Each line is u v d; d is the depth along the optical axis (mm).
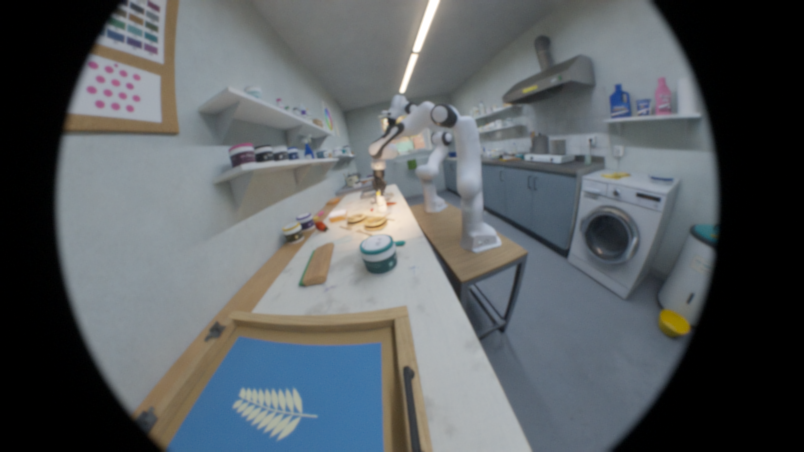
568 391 303
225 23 399
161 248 231
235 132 585
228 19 408
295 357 234
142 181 197
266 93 832
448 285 379
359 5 867
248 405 127
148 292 166
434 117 630
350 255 626
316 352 248
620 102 515
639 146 505
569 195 979
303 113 1160
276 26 824
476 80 2504
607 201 644
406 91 3245
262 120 734
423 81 2793
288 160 827
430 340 251
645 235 382
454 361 200
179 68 260
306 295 431
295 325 292
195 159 378
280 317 311
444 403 140
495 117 2387
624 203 519
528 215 1557
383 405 150
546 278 1013
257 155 621
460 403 134
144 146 198
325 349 255
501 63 1756
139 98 155
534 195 1420
